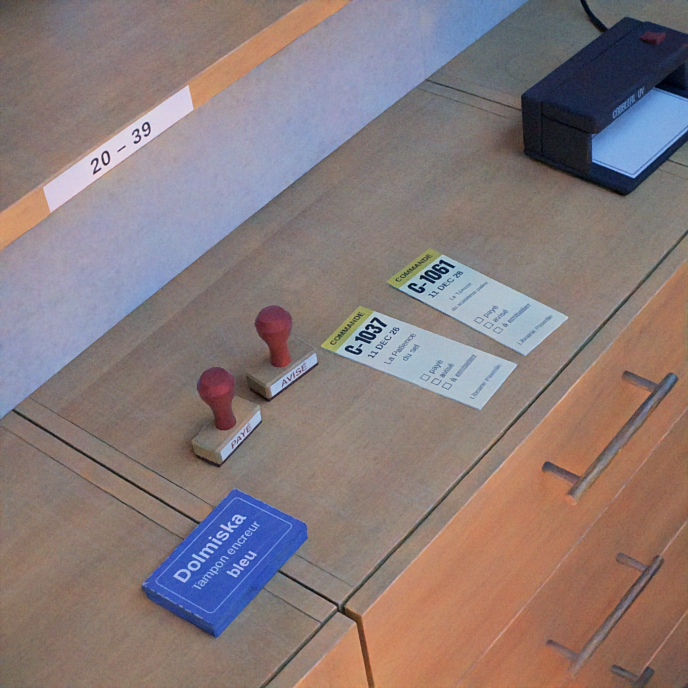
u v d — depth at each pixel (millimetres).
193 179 1263
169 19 897
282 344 1140
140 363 1211
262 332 1124
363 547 1029
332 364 1180
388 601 1008
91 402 1181
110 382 1197
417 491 1064
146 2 920
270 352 1151
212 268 1297
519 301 1208
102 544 1061
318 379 1169
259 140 1316
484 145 1393
